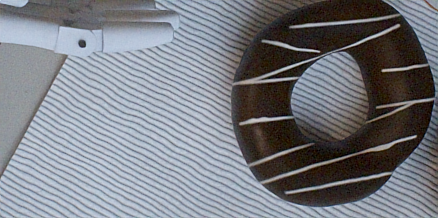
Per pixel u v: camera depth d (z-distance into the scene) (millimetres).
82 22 346
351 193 438
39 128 478
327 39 451
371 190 440
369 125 453
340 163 439
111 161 475
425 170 470
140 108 478
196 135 476
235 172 472
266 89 444
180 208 470
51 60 487
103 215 471
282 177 439
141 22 349
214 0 486
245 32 483
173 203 471
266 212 469
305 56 453
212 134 475
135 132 477
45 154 476
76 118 478
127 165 474
